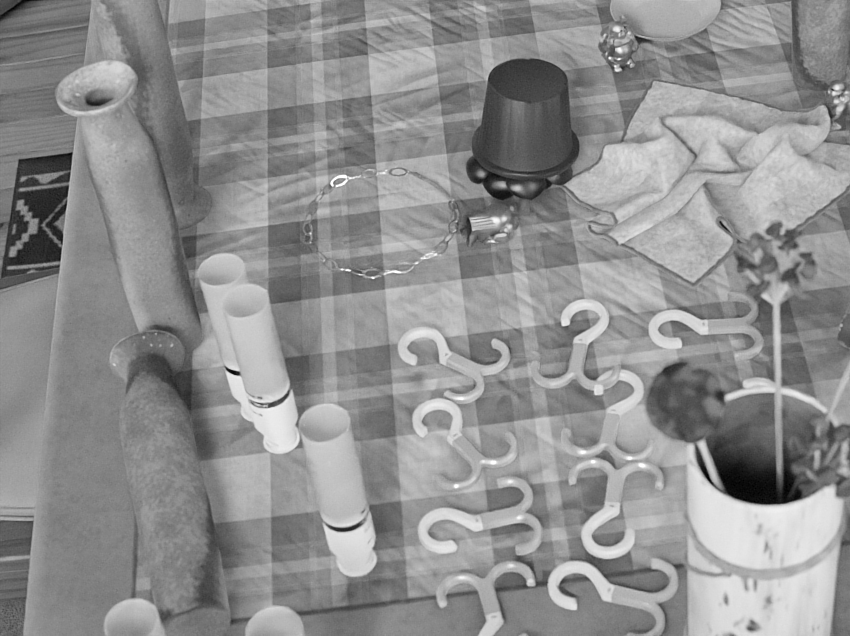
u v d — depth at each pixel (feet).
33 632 4.708
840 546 4.638
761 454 4.028
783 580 3.829
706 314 5.267
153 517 4.725
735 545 3.770
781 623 3.946
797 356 5.113
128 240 5.022
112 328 5.507
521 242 5.566
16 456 6.268
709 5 6.234
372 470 5.001
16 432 6.344
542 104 5.462
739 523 3.710
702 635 4.117
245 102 6.207
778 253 5.408
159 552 4.652
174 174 5.629
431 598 4.678
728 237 5.443
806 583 3.865
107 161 4.826
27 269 9.452
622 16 6.023
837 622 4.482
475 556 4.756
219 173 5.959
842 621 4.482
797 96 5.904
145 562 4.864
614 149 5.702
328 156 5.955
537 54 6.209
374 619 4.656
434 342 5.313
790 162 5.505
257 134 6.078
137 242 5.025
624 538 4.707
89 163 4.869
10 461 6.258
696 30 6.167
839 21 5.699
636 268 5.431
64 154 10.094
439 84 6.153
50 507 5.008
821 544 3.795
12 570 6.154
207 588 4.566
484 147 5.636
